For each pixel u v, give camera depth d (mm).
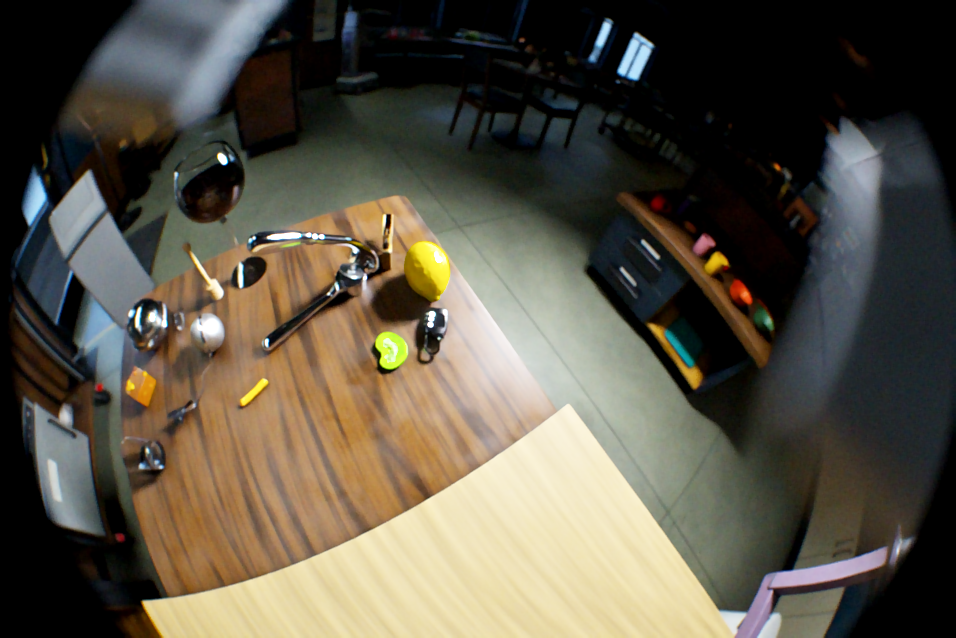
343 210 453
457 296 407
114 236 526
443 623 181
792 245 979
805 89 1742
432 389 328
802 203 1033
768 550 851
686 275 1088
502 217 1752
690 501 1015
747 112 4986
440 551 226
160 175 1374
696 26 2675
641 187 2700
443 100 2926
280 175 1588
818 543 609
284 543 193
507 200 1873
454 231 1585
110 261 540
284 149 1784
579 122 3605
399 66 2964
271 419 259
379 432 287
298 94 1501
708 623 180
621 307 1550
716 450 1192
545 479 289
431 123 2412
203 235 1181
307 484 236
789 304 2566
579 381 1249
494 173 2049
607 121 4251
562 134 3012
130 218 1023
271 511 207
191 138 1781
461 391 335
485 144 2331
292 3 1502
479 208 1753
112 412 518
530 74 1703
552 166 2366
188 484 179
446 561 222
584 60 4697
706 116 5909
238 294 323
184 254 1080
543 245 1691
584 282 1600
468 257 1498
